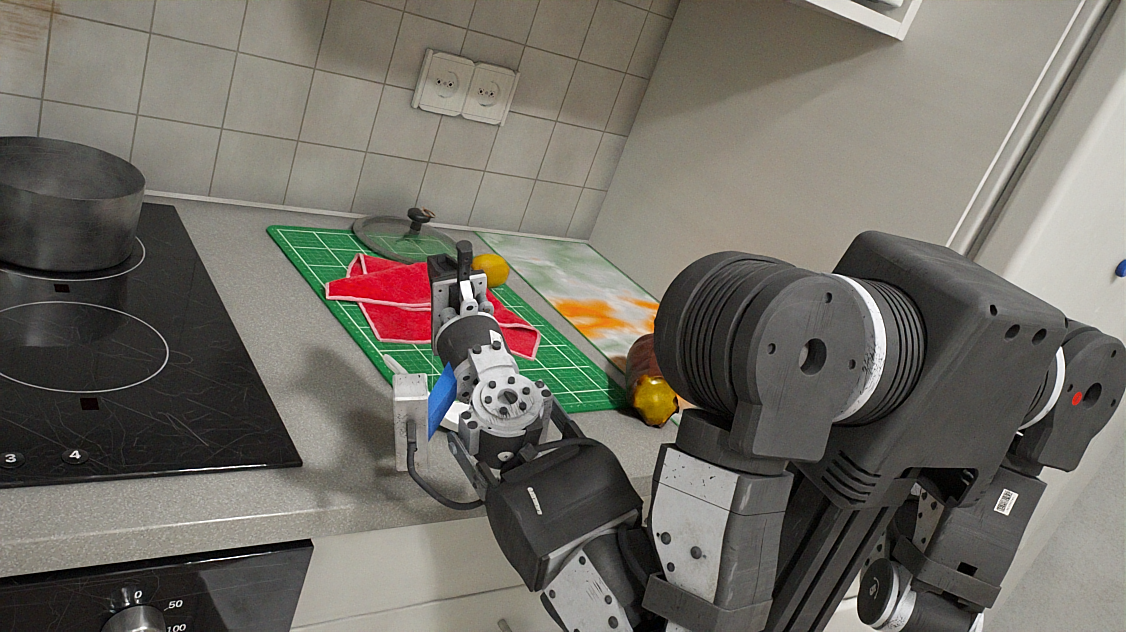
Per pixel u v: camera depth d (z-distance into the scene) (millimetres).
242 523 640
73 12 955
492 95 1282
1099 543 1910
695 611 506
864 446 558
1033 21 944
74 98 998
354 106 1179
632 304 1325
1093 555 1918
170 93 1049
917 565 690
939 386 538
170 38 1019
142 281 883
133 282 875
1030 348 558
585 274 1376
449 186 1324
